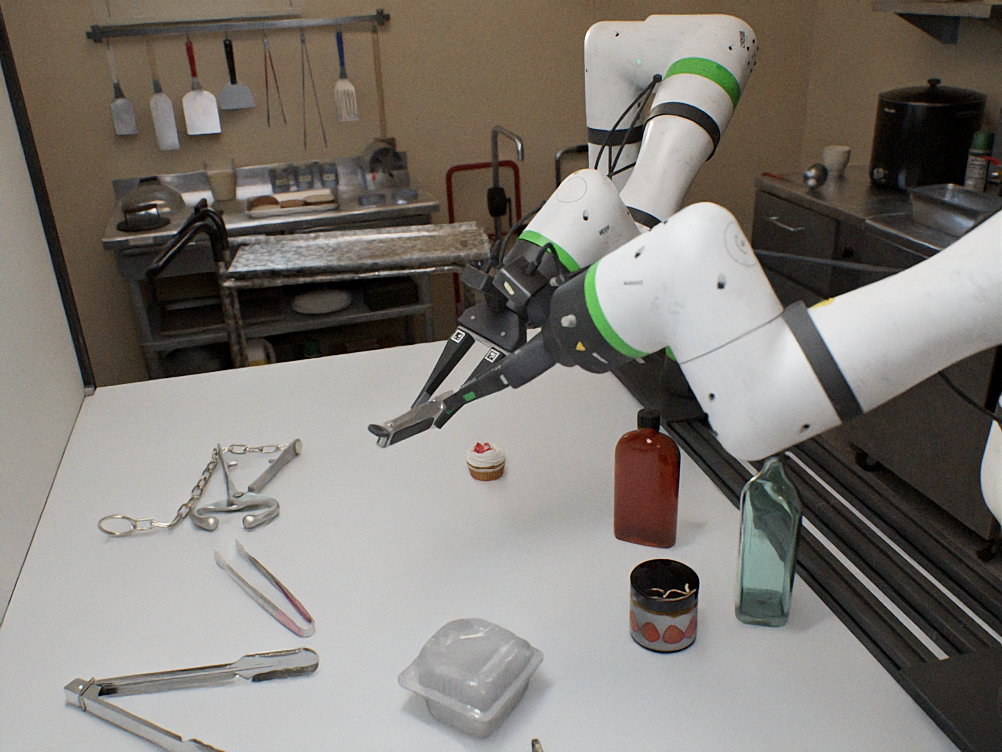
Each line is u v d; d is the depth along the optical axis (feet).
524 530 4.560
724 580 4.135
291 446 5.284
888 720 3.353
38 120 10.945
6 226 5.013
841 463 4.804
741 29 4.653
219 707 3.550
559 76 12.561
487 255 8.631
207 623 4.010
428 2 11.689
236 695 3.605
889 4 10.463
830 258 10.053
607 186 3.907
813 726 3.342
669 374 5.551
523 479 5.005
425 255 8.713
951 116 9.767
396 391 6.100
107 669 3.770
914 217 9.076
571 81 12.637
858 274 9.712
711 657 3.689
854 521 4.285
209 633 3.949
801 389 2.505
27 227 5.429
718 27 4.640
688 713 3.424
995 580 3.851
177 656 3.824
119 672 3.751
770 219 10.789
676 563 3.803
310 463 5.263
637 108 5.144
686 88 4.508
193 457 5.386
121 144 11.311
